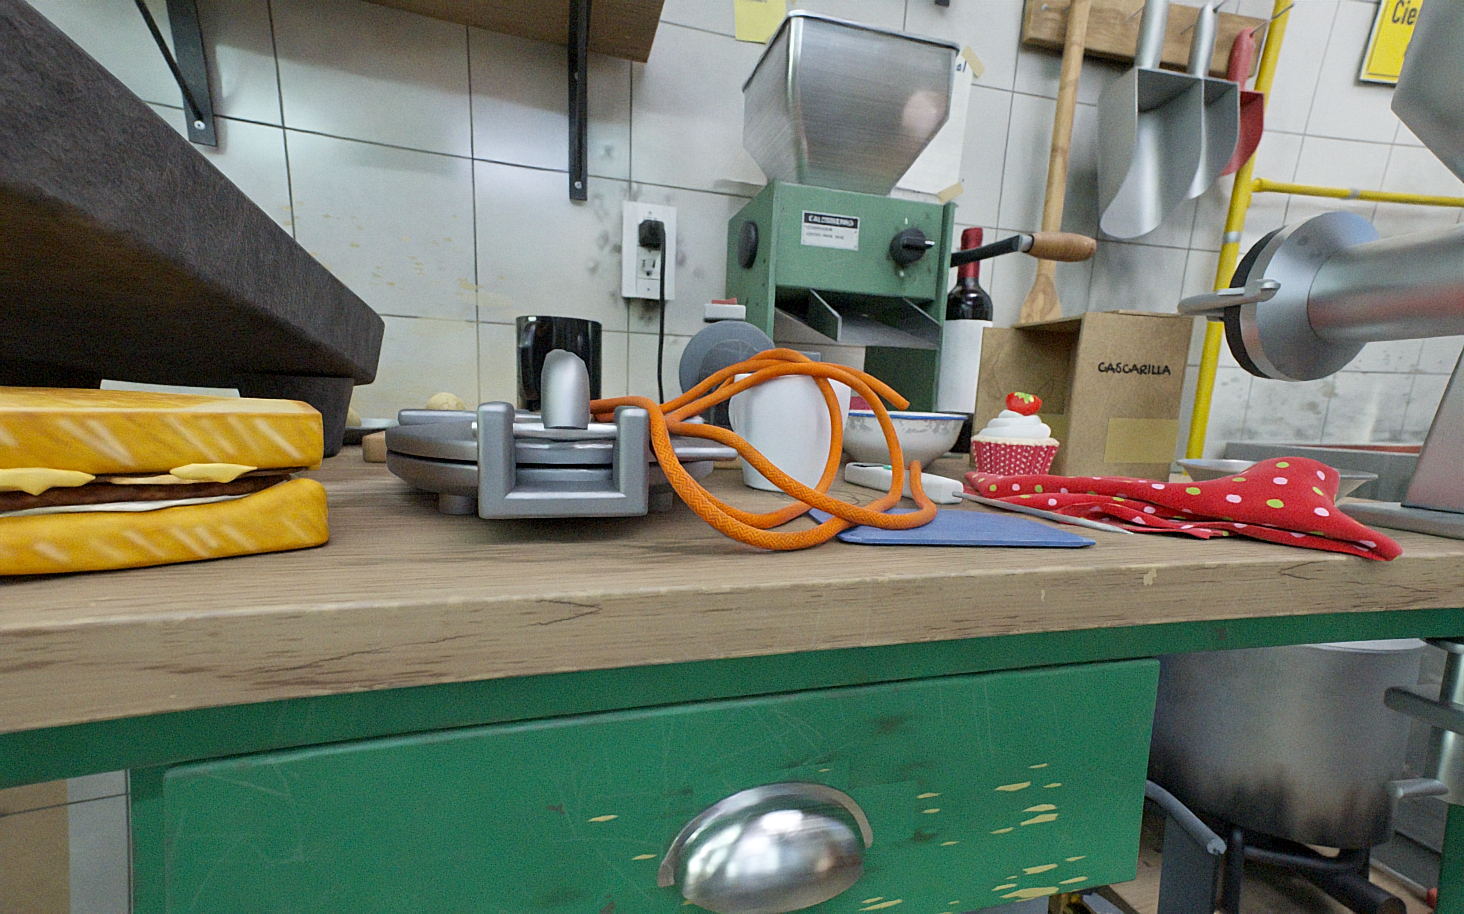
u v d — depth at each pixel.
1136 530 0.345
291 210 0.738
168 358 0.432
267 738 0.215
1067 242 0.677
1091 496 0.376
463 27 0.759
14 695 0.174
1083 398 0.540
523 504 0.264
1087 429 0.546
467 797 0.237
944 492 0.412
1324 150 1.151
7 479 0.196
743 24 0.843
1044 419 0.621
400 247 0.773
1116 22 0.971
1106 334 0.536
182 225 0.274
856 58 0.661
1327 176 1.162
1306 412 1.242
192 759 0.210
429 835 0.236
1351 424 1.277
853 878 0.267
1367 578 0.318
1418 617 0.372
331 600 0.194
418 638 0.199
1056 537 0.301
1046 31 0.942
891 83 0.676
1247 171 1.053
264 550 0.239
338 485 0.400
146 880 0.231
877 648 0.278
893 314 0.829
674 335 0.881
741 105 0.861
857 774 0.286
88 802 0.775
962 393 0.825
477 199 0.788
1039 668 0.310
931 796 0.300
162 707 0.183
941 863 0.307
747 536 0.262
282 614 0.187
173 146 0.262
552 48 0.788
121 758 0.205
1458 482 0.382
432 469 0.306
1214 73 1.041
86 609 0.183
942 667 0.289
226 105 0.711
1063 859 0.329
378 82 0.744
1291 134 1.126
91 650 0.176
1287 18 1.023
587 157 0.802
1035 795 0.318
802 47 0.644
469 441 0.298
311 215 0.744
